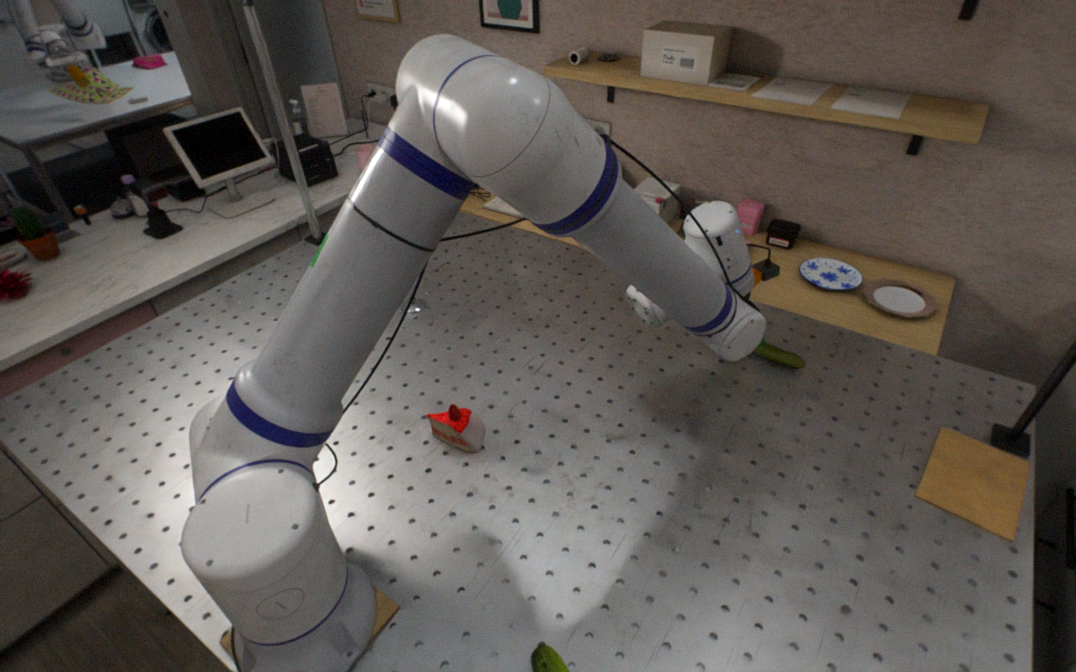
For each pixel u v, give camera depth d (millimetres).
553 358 1355
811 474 1078
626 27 1798
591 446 1145
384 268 735
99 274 1706
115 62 6748
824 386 1256
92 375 1357
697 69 1564
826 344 1365
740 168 1827
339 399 832
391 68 2465
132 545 1004
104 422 1237
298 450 811
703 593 908
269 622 715
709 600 899
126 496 1085
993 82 1369
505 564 956
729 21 1624
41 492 1627
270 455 790
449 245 1781
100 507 1068
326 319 748
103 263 1755
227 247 1809
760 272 1213
